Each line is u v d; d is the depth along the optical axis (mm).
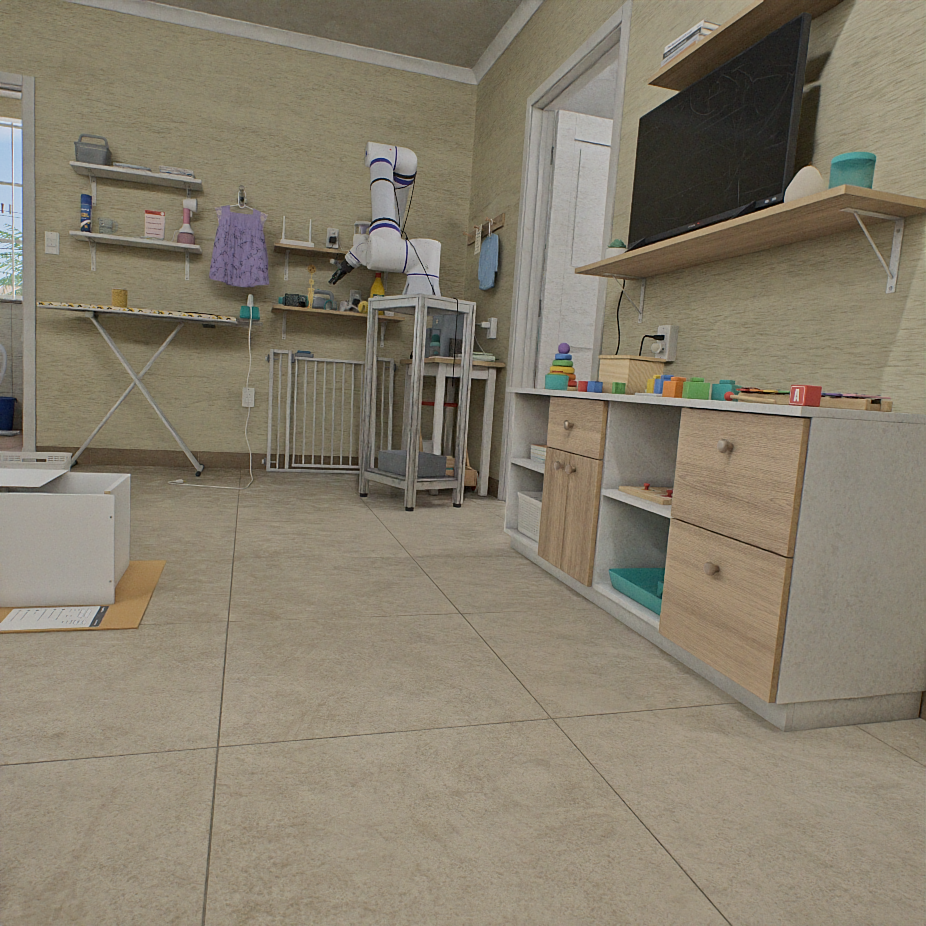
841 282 1666
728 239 1824
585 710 1363
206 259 4151
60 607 1712
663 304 2383
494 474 3950
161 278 4094
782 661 1299
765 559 1323
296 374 4350
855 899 887
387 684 1418
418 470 3411
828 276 1704
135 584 1931
